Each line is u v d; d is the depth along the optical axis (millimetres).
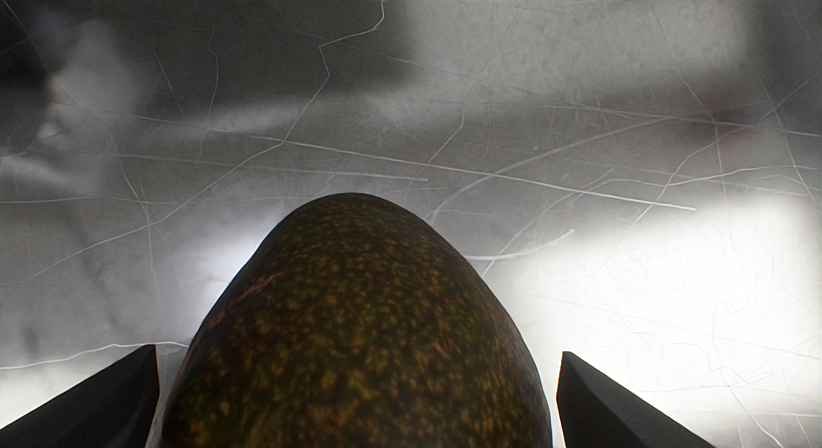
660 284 196
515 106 195
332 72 189
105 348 173
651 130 200
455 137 192
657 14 204
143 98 181
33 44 178
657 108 201
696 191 201
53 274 173
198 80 183
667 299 196
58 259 174
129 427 108
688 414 193
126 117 180
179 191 180
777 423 197
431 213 189
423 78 192
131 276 176
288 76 187
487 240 190
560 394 125
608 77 200
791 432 197
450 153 191
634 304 194
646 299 195
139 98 181
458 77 194
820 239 204
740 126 205
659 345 194
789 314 201
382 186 187
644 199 198
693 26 206
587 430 111
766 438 196
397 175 188
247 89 185
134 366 111
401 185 188
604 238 195
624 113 200
